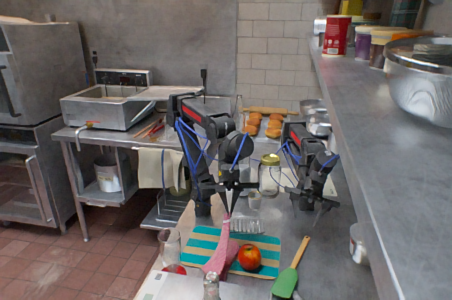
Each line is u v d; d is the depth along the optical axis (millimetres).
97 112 1909
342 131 357
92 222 2508
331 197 1202
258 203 1097
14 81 1776
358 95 508
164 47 2216
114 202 2048
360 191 244
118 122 1908
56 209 2210
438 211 215
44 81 1987
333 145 1401
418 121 390
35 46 1895
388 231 195
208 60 2187
